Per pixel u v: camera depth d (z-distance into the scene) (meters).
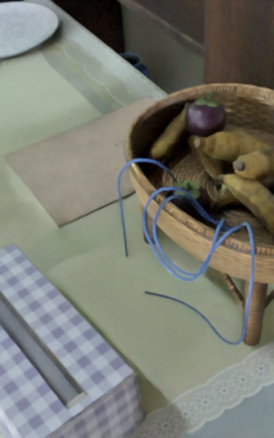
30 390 0.587
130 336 0.733
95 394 0.578
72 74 1.193
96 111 1.092
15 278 0.695
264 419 0.643
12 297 0.673
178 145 0.773
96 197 0.915
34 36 1.304
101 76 1.179
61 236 0.867
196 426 0.643
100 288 0.792
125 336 0.734
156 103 0.771
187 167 0.768
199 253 0.638
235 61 0.978
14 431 0.560
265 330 0.725
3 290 0.682
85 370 0.599
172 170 0.765
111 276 0.805
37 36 1.303
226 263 0.615
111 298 0.778
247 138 0.724
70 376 0.605
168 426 0.646
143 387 0.682
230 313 0.747
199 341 0.720
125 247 0.787
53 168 0.974
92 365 0.602
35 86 1.171
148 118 0.771
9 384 0.594
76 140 1.025
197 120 0.741
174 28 1.127
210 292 0.773
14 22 1.361
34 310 0.659
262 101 0.788
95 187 0.932
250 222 0.688
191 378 0.685
